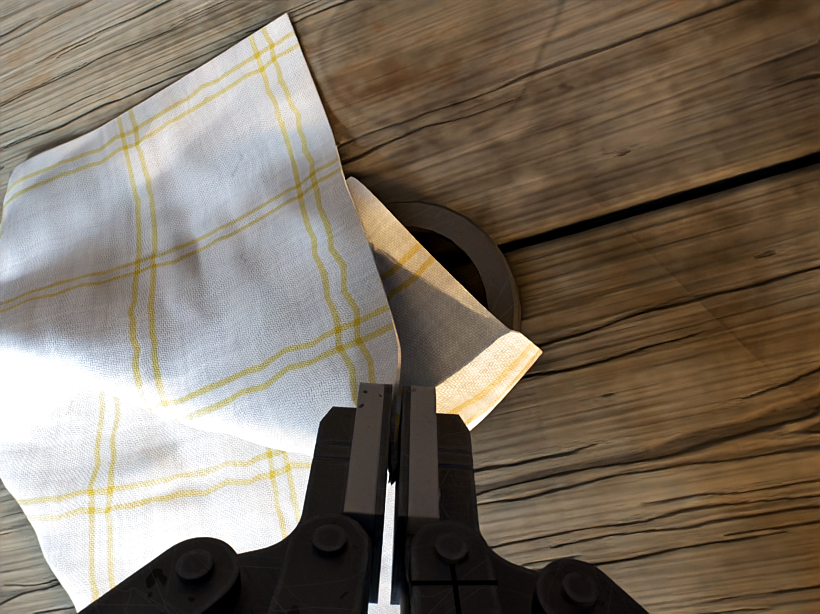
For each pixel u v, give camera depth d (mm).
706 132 168
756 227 160
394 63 202
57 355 179
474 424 156
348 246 173
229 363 170
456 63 195
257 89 215
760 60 168
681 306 162
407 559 108
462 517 116
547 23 188
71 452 202
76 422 207
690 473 155
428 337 174
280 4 221
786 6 168
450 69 196
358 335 160
